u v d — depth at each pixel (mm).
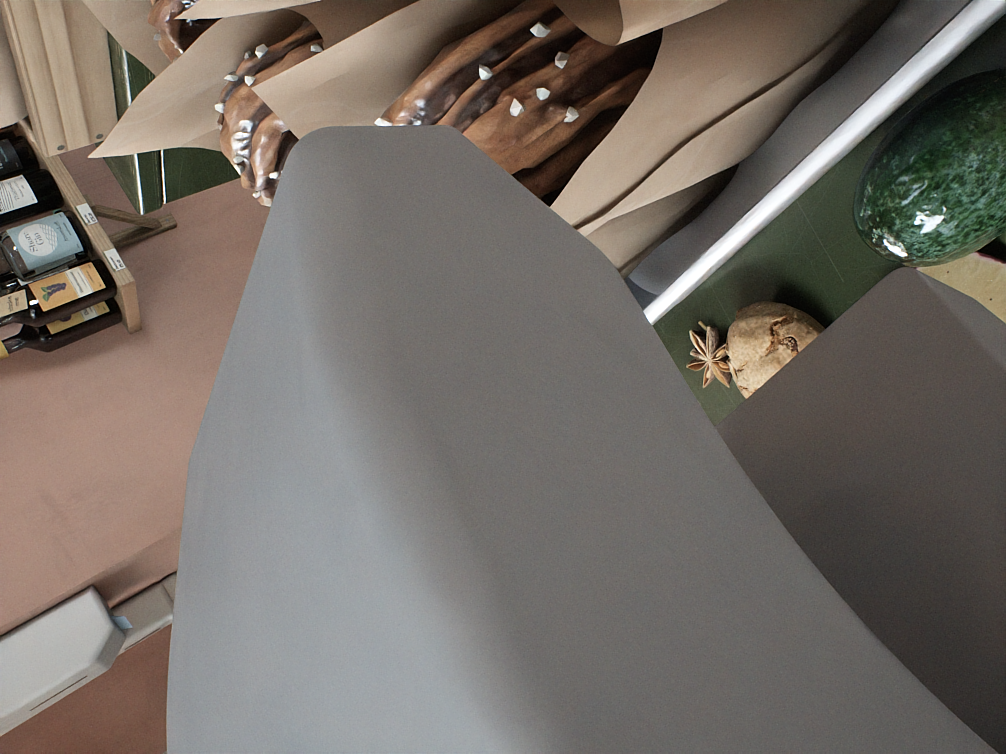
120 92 431
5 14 360
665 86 190
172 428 1608
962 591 92
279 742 57
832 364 117
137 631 1840
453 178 70
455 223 64
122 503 1524
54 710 2190
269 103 191
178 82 281
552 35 192
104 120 453
